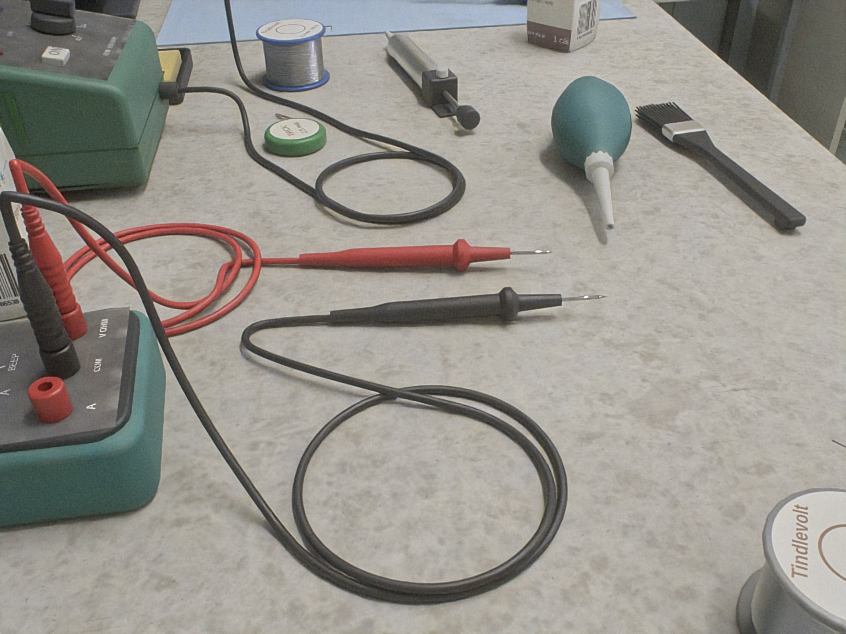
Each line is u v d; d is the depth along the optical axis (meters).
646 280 0.428
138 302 0.421
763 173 0.519
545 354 0.382
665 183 0.511
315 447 0.334
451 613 0.275
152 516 0.310
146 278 0.438
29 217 0.300
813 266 0.435
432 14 0.783
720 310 0.406
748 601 0.273
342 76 0.665
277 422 0.349
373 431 0.344
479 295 0.398
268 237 0.469
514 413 0.347
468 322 0.402
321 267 0.443
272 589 0.284
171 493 0.319
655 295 0.417
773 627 0.253
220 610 0.278
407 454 0.333
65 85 0.463
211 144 0.568
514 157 0.544
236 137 0.577
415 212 0.472
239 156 0.553
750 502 0.310
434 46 0.718
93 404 0.301
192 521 0.308
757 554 0.292
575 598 0.279
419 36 0.739
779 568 0.240
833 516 0.254
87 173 0.495
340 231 0.473
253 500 0.304
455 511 0.309
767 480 0.319
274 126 0.563
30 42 0.491
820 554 0.243
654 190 0.504
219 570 0.291
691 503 0.310
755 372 0.369
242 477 0.305
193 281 0.435
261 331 0.400
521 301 0.395
